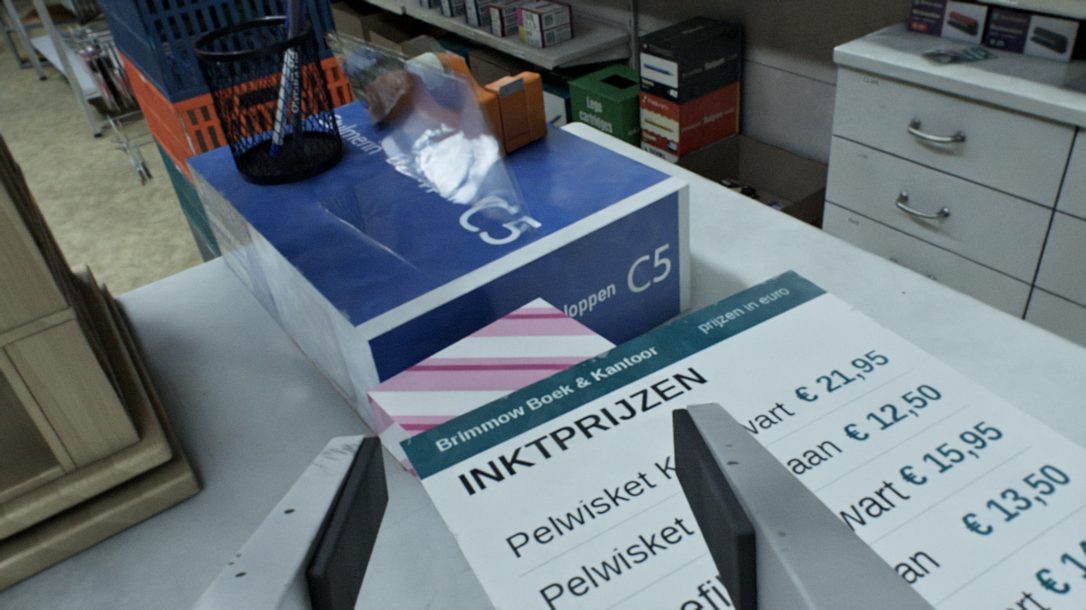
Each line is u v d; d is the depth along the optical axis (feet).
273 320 2.086
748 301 1.286
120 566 1.484
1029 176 4.866
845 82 5.678
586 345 1.363
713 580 0.884
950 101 5.090
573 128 2.875
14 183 1.648
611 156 1.898
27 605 1.435
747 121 8.165
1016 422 1.020
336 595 0.259
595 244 1.654
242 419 1.782
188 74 6.180
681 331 1.243
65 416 1.448
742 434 0.316
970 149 5.108
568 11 8.883
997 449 0.989
